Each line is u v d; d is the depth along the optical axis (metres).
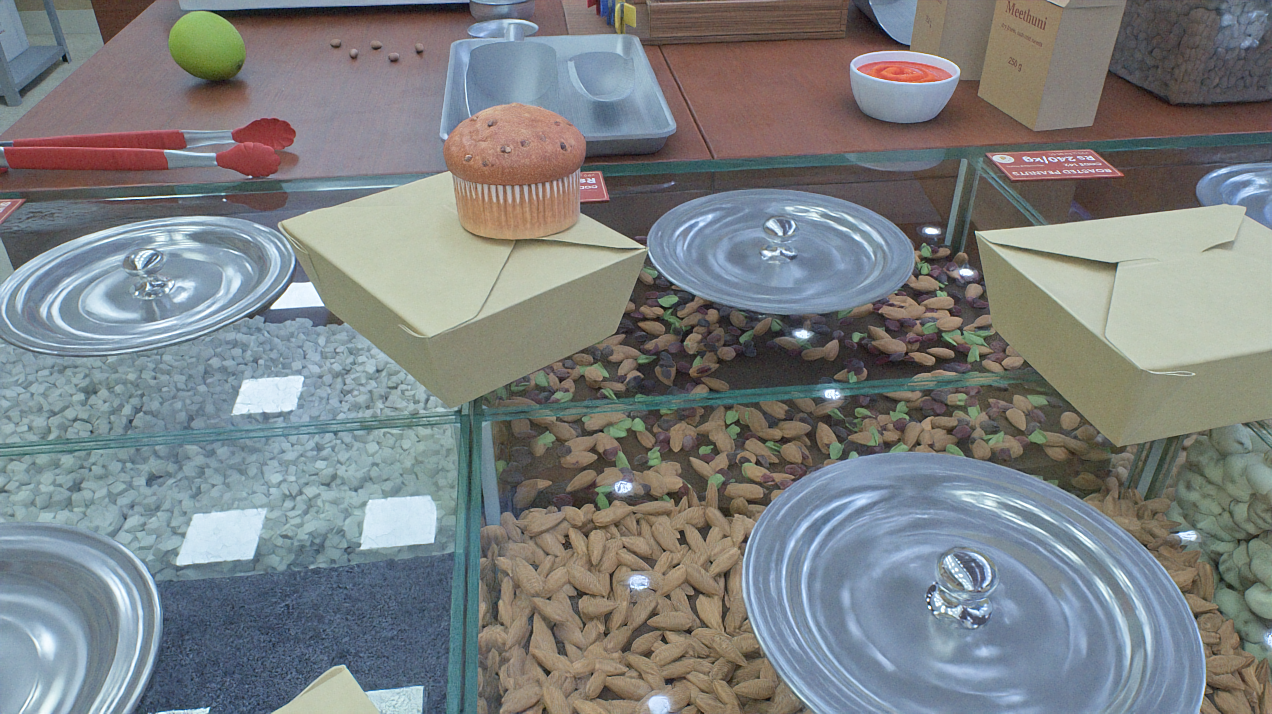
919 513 0.476
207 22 0.962
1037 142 0.861
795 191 0.766
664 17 1.093
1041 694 0.388
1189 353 0.469
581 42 1.052
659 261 0.672
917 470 0.488
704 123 0.900
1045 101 0.868
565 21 1.184
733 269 0.681
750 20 1.107
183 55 0.962
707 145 0.861
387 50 1.092
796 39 1.126
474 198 0.545
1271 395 0.506
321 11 1.232
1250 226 0.579
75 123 0.900
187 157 0.785
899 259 0.674
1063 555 0.451
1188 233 0.566
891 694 0.389
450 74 0.941
